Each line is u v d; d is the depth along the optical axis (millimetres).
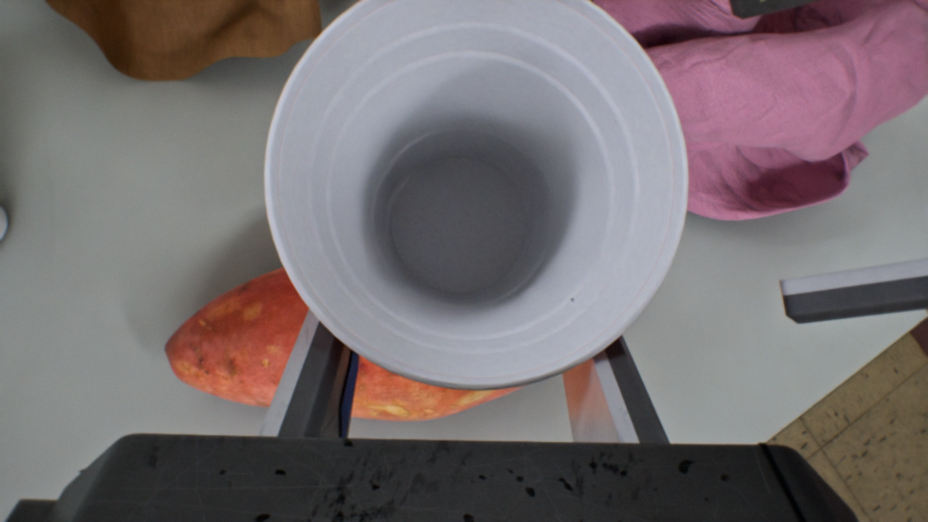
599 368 126
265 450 88
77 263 350
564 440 355
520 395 358
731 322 380
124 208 359
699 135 334
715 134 330
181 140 371
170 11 372
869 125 332
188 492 81
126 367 340
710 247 390
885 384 1296
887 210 408
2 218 343
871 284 123
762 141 328
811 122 317
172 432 335
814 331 384
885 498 1242
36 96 368
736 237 393
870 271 123
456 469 86
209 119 376
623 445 91
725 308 382
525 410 356
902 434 1276
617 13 347
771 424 369
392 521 79
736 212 376
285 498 81
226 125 376
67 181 359
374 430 346
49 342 339
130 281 350
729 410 368
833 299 126
